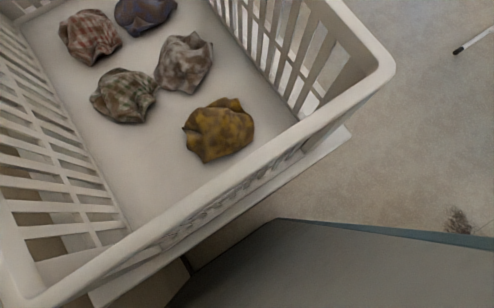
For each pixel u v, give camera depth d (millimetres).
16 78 369
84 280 186
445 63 1395
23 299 186
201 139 423
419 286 149
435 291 139
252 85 461
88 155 431
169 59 433
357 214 1245
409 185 1266
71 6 508
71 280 186
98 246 303
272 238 658
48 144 338
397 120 1337
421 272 160
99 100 434
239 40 465
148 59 479
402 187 1265
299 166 442
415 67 1396
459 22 1442
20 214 484
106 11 504
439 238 187
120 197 426
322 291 217
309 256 328
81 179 362
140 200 424
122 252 189
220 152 412
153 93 452
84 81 473
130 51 484
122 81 425
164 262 416
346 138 450
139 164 437
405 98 1361
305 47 297
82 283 186
